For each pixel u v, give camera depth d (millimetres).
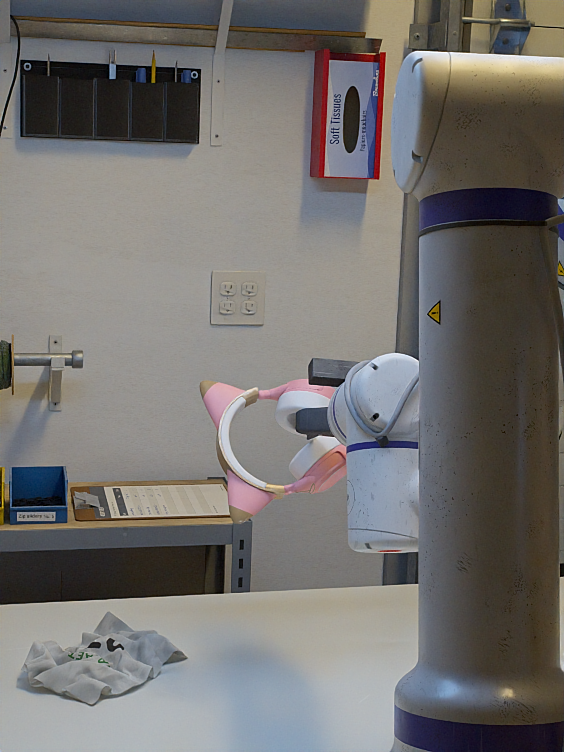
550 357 1008
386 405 1459
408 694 997
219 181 2553
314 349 2665
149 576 2683
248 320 2616
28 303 2518
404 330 2671
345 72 2492
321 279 2639
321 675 1846
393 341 2700
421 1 2544
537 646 981
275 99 2546
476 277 994
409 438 1468
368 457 1464
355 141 2594
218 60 2504
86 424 2590
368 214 2634
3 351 2380
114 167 2503
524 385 989
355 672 1861
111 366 2578
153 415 2617
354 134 2591
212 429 2651
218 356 2623
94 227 2517
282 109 2553
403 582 2784
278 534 2728
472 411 988
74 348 2555
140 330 2577
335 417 1567
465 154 1003
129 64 2471
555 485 1008
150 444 2628
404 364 1475
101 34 2425
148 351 2589
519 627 975
